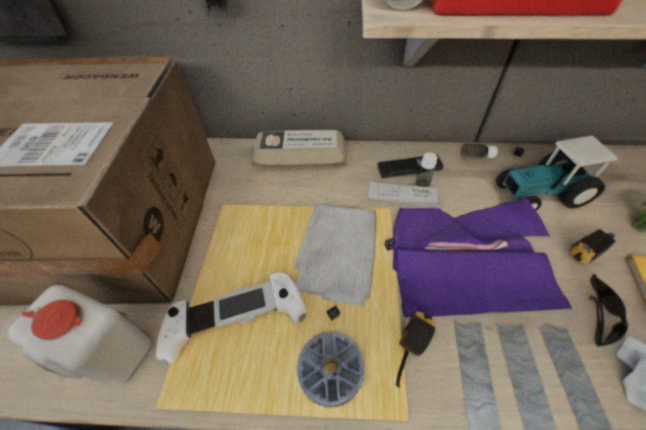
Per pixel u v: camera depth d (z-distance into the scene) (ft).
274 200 2.691
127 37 2.513
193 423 1.719
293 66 2.632
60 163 1.550
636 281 2.180
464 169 2.886
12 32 2.335
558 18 1.639
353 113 2.945
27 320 1.487
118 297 2.064
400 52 2.508
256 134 3.177
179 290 2.198
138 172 1.785
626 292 2.141
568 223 2.499
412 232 2.449
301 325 2.025
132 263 1.730
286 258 2.329
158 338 1.857
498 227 2.472
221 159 3.018
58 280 1.881
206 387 1.815
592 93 2.696
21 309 2.131
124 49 2.586
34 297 2.053
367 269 2.217
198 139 2.583
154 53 2.601
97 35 2.511
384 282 2.200
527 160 2.947
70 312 1.479
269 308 2.000
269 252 2.362
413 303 2.104
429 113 2.910
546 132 3.010
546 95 2.728
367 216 2.492
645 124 2.899
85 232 1.521
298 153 2.745
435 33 1.644
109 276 1.850
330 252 2.322
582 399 1.756
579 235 2.428
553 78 2.613
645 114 2.823
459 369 1.864
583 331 1.988
